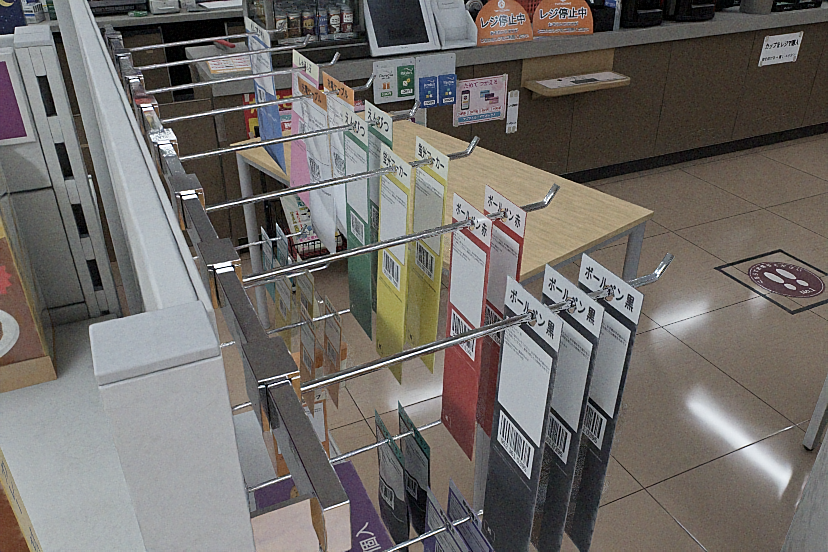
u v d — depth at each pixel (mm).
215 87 2737
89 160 2692
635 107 3728
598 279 371
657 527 1857
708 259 3111
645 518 1883
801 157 4182
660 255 3145
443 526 607
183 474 194
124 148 317
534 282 2947
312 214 747
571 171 3742
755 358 2489
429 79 3067
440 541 628
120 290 2907
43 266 566
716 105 3976
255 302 2822
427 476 699
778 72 4067
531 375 360
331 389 944
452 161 2170
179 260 228
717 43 3768
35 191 539
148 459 186
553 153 3635
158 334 183
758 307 2774
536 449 370
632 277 1936
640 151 3889
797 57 4077
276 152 982
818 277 2969
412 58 3027
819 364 2457
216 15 4069
